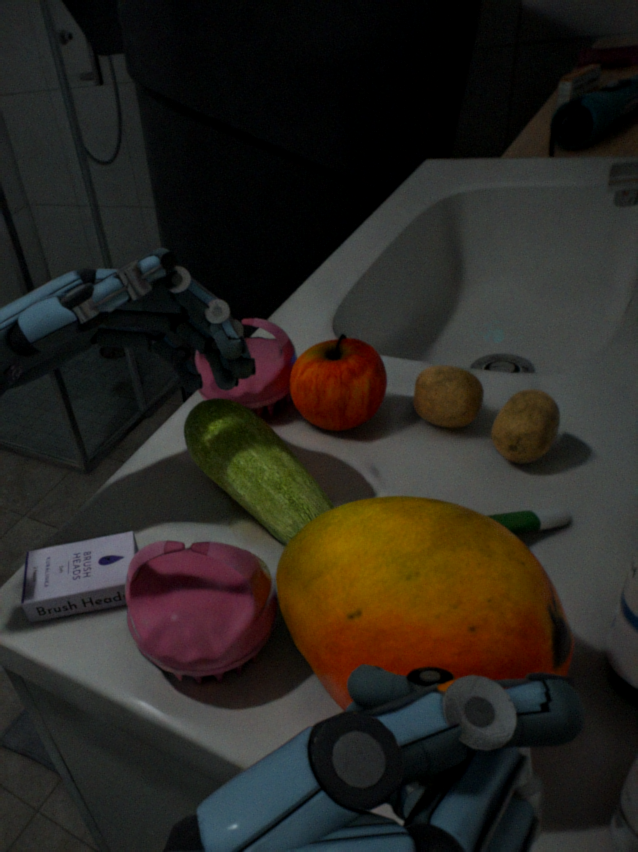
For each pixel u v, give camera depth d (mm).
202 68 1168
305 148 1259
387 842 165
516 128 1751
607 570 418
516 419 476
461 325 908
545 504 468
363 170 1289
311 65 1174
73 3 1249
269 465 474
